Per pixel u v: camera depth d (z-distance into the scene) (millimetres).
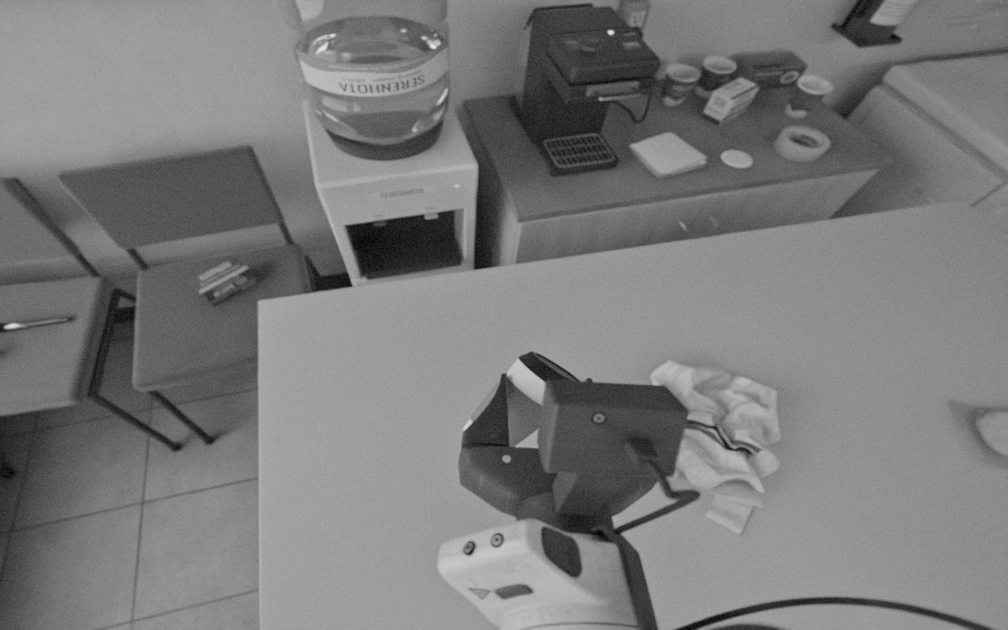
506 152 1200
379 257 1311
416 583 627
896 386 813
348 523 665
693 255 966
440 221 1301
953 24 1497
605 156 1191
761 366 826
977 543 676
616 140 1241
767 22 1336
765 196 1246
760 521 684
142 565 1383
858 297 919
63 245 1270
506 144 1218
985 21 1516
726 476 667
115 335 1806
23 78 1032
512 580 269
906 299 920
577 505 309
